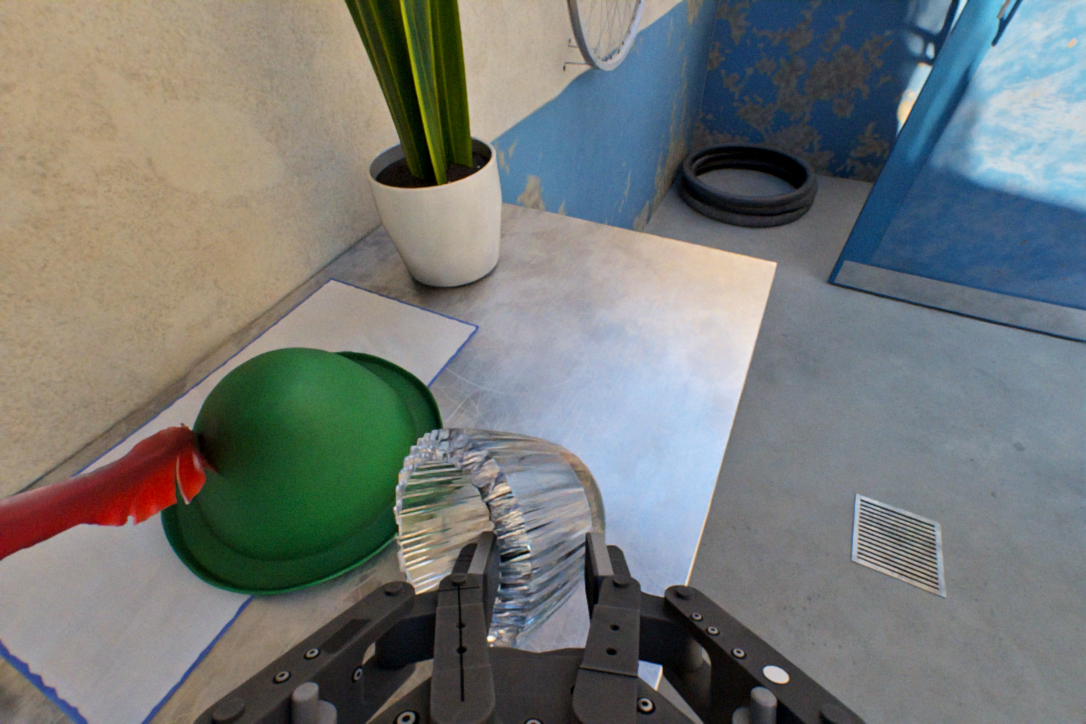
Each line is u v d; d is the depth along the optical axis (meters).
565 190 1.281
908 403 1.477
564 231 0.658
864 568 1.148
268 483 0.308
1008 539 1.183
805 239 2.115
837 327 1.723
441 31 0.450
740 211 2.172
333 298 0.578
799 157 2.362
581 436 0.426
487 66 0.823
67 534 0.382
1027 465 1.317
